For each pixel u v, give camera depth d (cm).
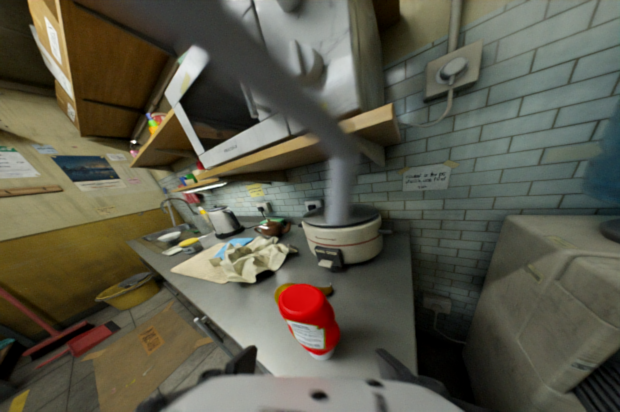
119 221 155.7
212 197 124.3
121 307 138.0
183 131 70.2
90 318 136.9
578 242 25.2
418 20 32.6
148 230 173.3
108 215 149.9
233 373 8.2
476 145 37.2
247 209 105.8
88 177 140.2
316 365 21.6
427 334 76.8
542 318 28.1
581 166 31.3
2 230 110.4
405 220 53.8
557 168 32.9
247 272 43.3
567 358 23.8
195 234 105.4
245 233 86.8
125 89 88.8
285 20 17.9
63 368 95.7
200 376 7.5
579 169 31.6
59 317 128.8
